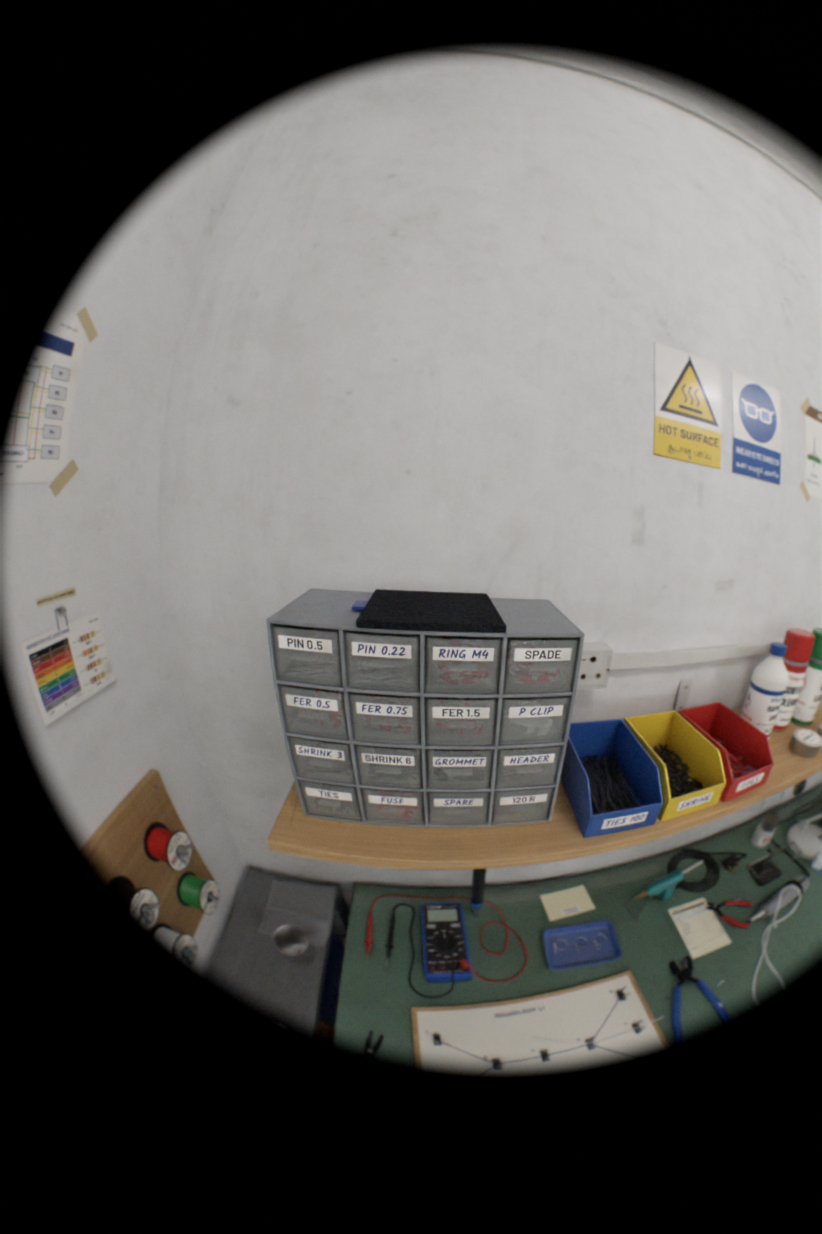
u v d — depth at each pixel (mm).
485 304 466
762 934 378
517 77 356
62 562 228
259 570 475
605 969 394
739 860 617
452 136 388
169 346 367
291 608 337
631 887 605
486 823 371
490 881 640
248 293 398
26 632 163
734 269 511
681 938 436
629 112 407
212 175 263
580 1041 236
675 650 597
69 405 204
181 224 267
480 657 333
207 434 428
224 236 360
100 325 212
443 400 482
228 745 503
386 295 441
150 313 297
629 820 355
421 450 489
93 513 280
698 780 431
